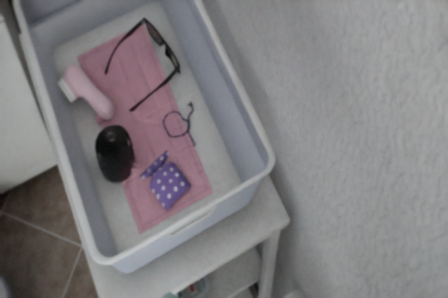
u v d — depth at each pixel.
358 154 0.874
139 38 1.405
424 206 0.741
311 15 0.877
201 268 1.167
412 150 0.727
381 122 0.778
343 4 0.775
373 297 0.989
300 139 1.083
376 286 0.963
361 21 0.746
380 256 0.912
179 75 1.361
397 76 0.706
